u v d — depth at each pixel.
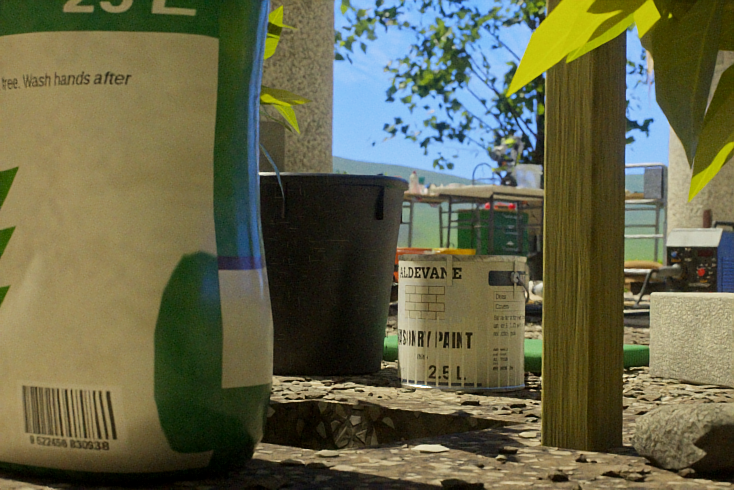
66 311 0.846
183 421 0.850
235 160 0.898
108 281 0.838
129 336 0.833
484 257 1.546
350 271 1.746
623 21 1.016
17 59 0.883
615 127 1.076
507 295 1.562
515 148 10.368
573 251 1.064
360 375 1.785
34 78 0.875
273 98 1.327
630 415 1.315
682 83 0.855
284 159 4.753
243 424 0.892
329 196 1.724
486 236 12.510
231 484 0.867
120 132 0.851
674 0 0.898
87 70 0.862
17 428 0.870
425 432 1.322
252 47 0.907
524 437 1.126
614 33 1.022
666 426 0.951
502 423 1.259
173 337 0.844
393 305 4.638
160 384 0.839
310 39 4.880
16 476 0.887
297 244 1.726
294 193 1.721
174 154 0.860
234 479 0.888
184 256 0.856
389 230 1.792
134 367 0.833
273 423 1.382
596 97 1.056
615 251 1.076
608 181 1.068
